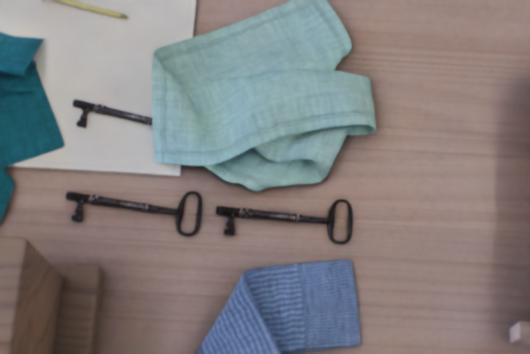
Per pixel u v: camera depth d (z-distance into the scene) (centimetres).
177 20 74.1
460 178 70.4
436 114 72.1
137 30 73.8
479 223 69.2
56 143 70.3
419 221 69.2
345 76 70.6
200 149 68.7
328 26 73.2
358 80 71.0
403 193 69.9
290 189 69.9
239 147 68.5
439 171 70.5
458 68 73.5
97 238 68.4
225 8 75.0
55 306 63.3
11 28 73.7
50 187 69.7
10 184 69.1
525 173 70.6
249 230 68.8
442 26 74.7
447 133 71.6
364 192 69.9
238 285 65.5
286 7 75.0
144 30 73.8
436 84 73.0
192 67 72.4
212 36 73.7
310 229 68.9
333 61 71.8
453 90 72.8
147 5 74.6
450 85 73.0
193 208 69.3
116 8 74.4
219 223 68.9
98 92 71.9
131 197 69.5
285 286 66.9
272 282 66.9
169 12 74.4
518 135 71.6
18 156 69.8
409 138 71.4
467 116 72.1
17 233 68.4
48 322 61.5
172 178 70.0
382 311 66.9
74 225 68.7
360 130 71.4
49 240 68.3
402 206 69.6
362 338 66.2
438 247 68.5
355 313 66.3
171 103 68.8
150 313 66.6
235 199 69.6
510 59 73.8
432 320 66.7
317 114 69.8
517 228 69.1
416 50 74.0
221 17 74.7
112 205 68.8
